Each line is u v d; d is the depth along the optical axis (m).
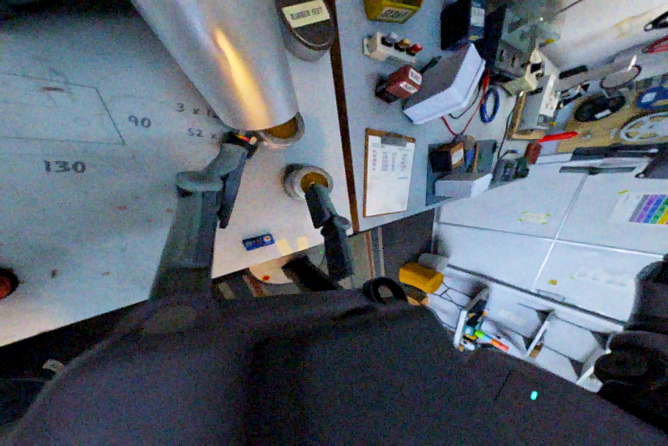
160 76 0.171
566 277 1.567
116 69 0.156
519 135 0.678
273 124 0.163
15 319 0.168
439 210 2.228
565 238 1.460
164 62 0.169
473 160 0.557
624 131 1.049
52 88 0.143
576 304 1.579
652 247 1.163
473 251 2.124
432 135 0.422
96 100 0.155
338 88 0.282
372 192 0.365
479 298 1.927
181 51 0.109
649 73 0.658
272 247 0.287
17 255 0.158
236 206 0.241
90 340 0.848
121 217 0.185
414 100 0.326
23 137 0.142
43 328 0.179
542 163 1.401
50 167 0.153
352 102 0.286
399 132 0.361
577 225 1.382
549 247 1.582
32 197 0.153
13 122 0.138
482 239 1.996
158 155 0.186
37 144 0.147
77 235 0.173
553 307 1.661
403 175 0.402
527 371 0.265
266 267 0.954
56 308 0.180
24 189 0.150
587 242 1.375
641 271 0.402
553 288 1.666
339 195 0.328
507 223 1.731
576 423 0.208
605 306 1.448
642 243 1.187
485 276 2.114
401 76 0.257
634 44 0.643
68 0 0.124
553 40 0.392
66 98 0.147
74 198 0.165
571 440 0.197
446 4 0.328
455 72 0.270
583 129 1.184
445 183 0.455
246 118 0.153
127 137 0.171
